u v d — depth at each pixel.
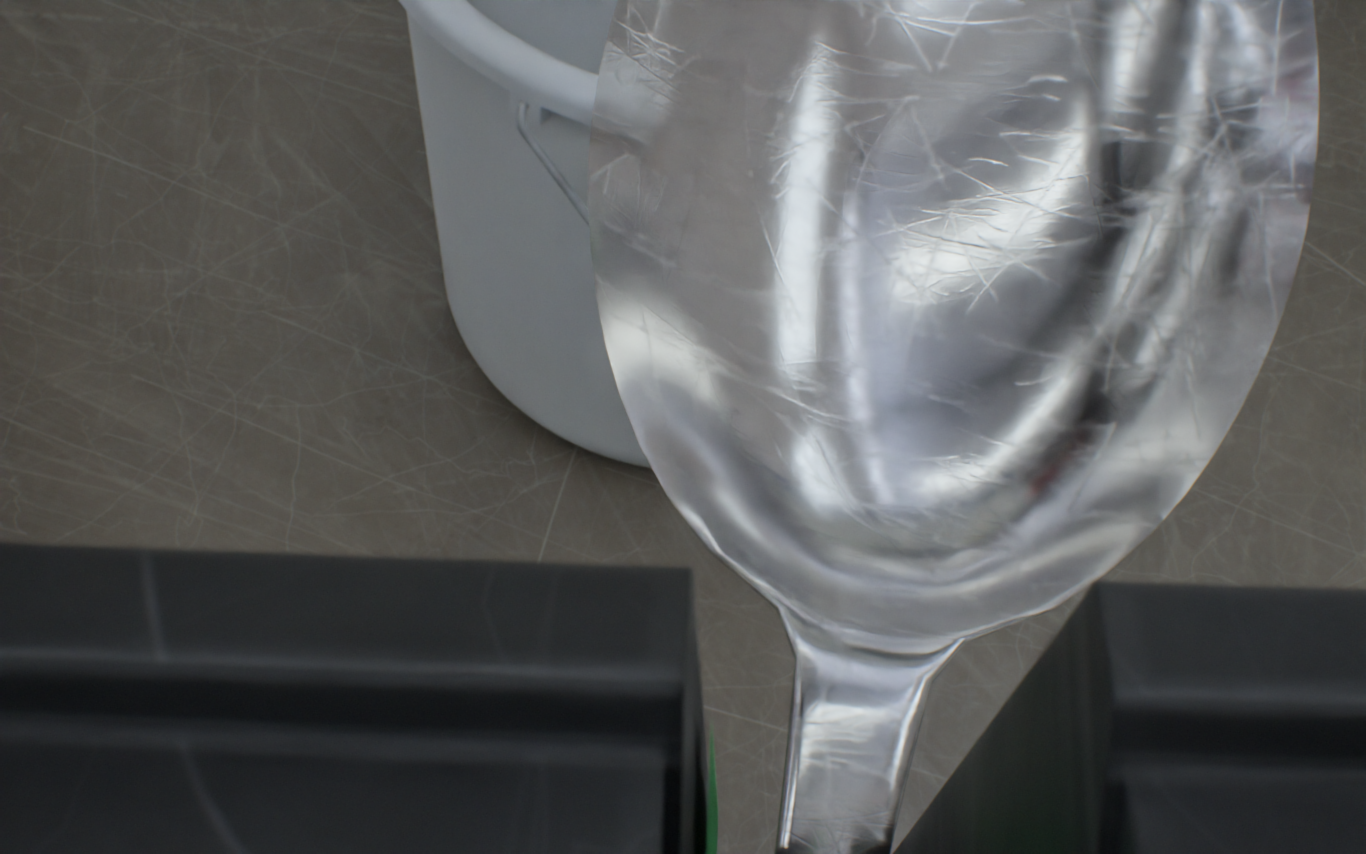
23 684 0.063
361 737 0.064
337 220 1.335
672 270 0.160
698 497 0.154
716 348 0.160
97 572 0.066
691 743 0.074
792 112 0.165
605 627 0.065
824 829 0.145
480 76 1.078
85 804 0.061
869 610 0.153
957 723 1.203
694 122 0.162
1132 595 0.066
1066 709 0.072
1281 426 1.304
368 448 1.263
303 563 0.067
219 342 1.290
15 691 0.063
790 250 0.164
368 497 1.248
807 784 0.146
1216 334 0.157
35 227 1.321
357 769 0.063
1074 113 0.166
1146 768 0.063
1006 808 0.087
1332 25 1.452
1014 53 0.167
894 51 0.167
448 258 1.241
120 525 1.231
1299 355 1.328
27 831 0.061
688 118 0.162
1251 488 1.283
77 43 1.387
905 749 0.146
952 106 0.167
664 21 0.160
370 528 1.239
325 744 0.064
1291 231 0.155
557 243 1.132
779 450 0.160
